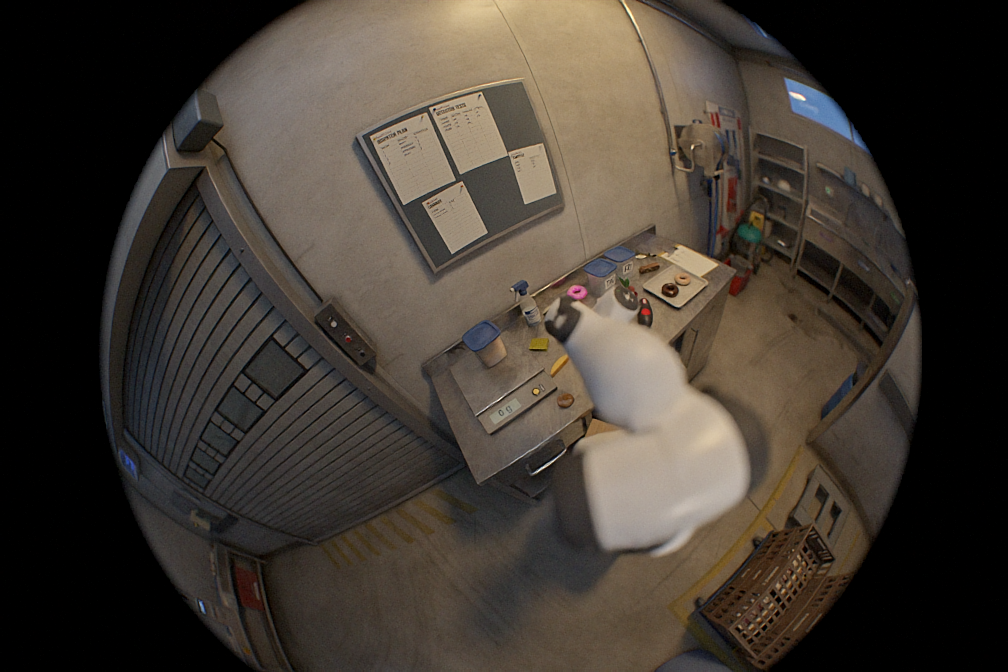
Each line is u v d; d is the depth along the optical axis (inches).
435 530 59.60
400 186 27.67
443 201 31.76
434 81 19.98
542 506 56.96
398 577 50.49
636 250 53.30
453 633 36.15
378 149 23.01
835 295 47.10
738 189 65.70
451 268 39.51
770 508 30.81
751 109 37.74
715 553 32.11
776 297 65.32
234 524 38.37
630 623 28.80
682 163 46.64
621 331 9.62
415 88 19.72
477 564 50.30
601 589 37.85
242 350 24.97
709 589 26.34
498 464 32.78
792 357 49.86
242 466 32.48
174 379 16.00
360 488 55.53
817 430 29.61
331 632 32.59
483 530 56.66
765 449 4.79
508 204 36.44
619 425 8.49
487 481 32.46
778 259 75.49
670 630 22.99
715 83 29.29
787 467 34.04
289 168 18.29
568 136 33.34
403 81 18.18
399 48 13.66
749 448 4.99
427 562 53.01
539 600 40.00
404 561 54.12
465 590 45.51
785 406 43.69
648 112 34.08
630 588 35.55
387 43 12.12
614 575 39.29
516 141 30.30
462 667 27.19
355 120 19.20
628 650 23.03
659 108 33.88
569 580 41.86
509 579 45.71
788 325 56.45
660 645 20.73
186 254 11.82
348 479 51.54
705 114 37.81
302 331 29.20
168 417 15.24
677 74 27.01
